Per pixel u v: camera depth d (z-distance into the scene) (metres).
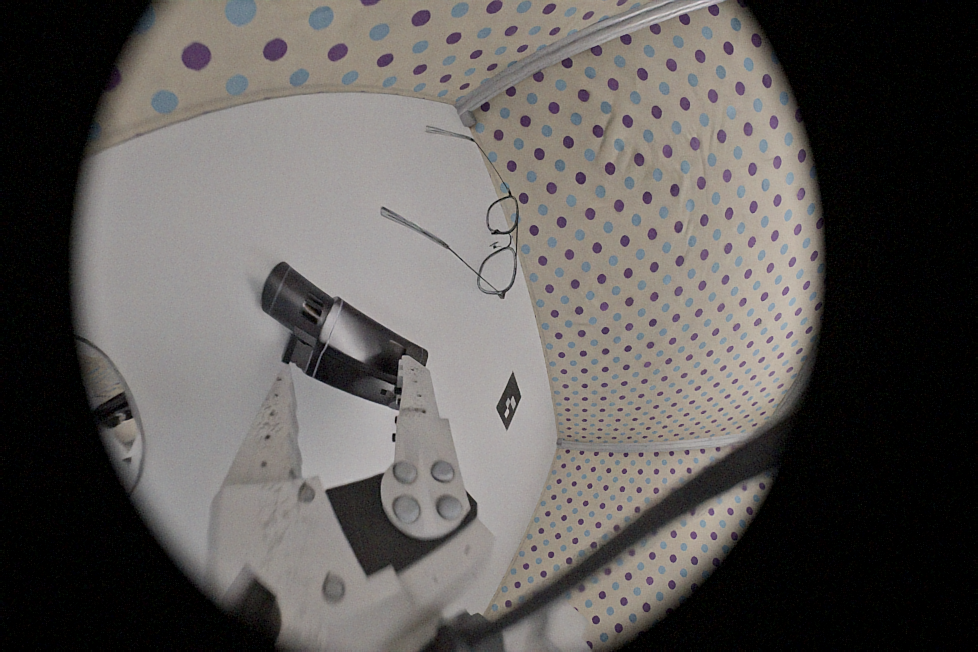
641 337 0.242
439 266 0.197
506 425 0.247
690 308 0.168
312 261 0.112
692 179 0.124
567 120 0.210
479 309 0.235
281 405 0.050
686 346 0.181
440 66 0.167
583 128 0.202
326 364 0.090
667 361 0.212
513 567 0.196
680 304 0.180
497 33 0.132
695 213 0.134
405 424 0.053
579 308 0.306
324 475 0.082
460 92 0.243
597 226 0.243
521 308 0.323
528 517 0.288
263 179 0.089
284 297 0.077
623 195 0.203
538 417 0.343
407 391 0.081
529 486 0.296
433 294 0.186
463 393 0.194
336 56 0.094
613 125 0.174
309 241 0.112
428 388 0.087
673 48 0.072
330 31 0.071
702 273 0.144
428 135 0.217
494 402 0.232
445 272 0.202
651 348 0.232
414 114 0.204
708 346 0.148
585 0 0.080
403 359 0.108
